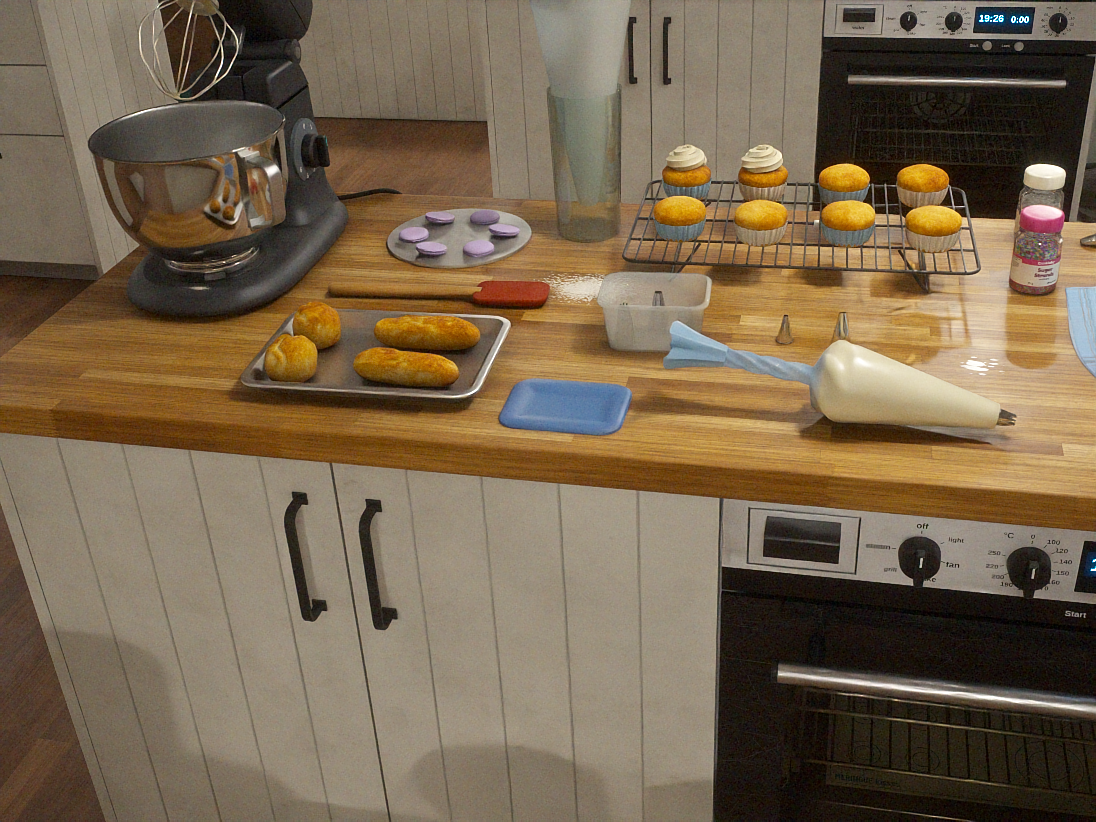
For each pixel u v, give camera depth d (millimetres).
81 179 3639
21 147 3624
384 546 1351
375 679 1457
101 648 1538
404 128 5002
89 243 3740
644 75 3065
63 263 3799
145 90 3928
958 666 1260
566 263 1594
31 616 2500
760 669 1320
